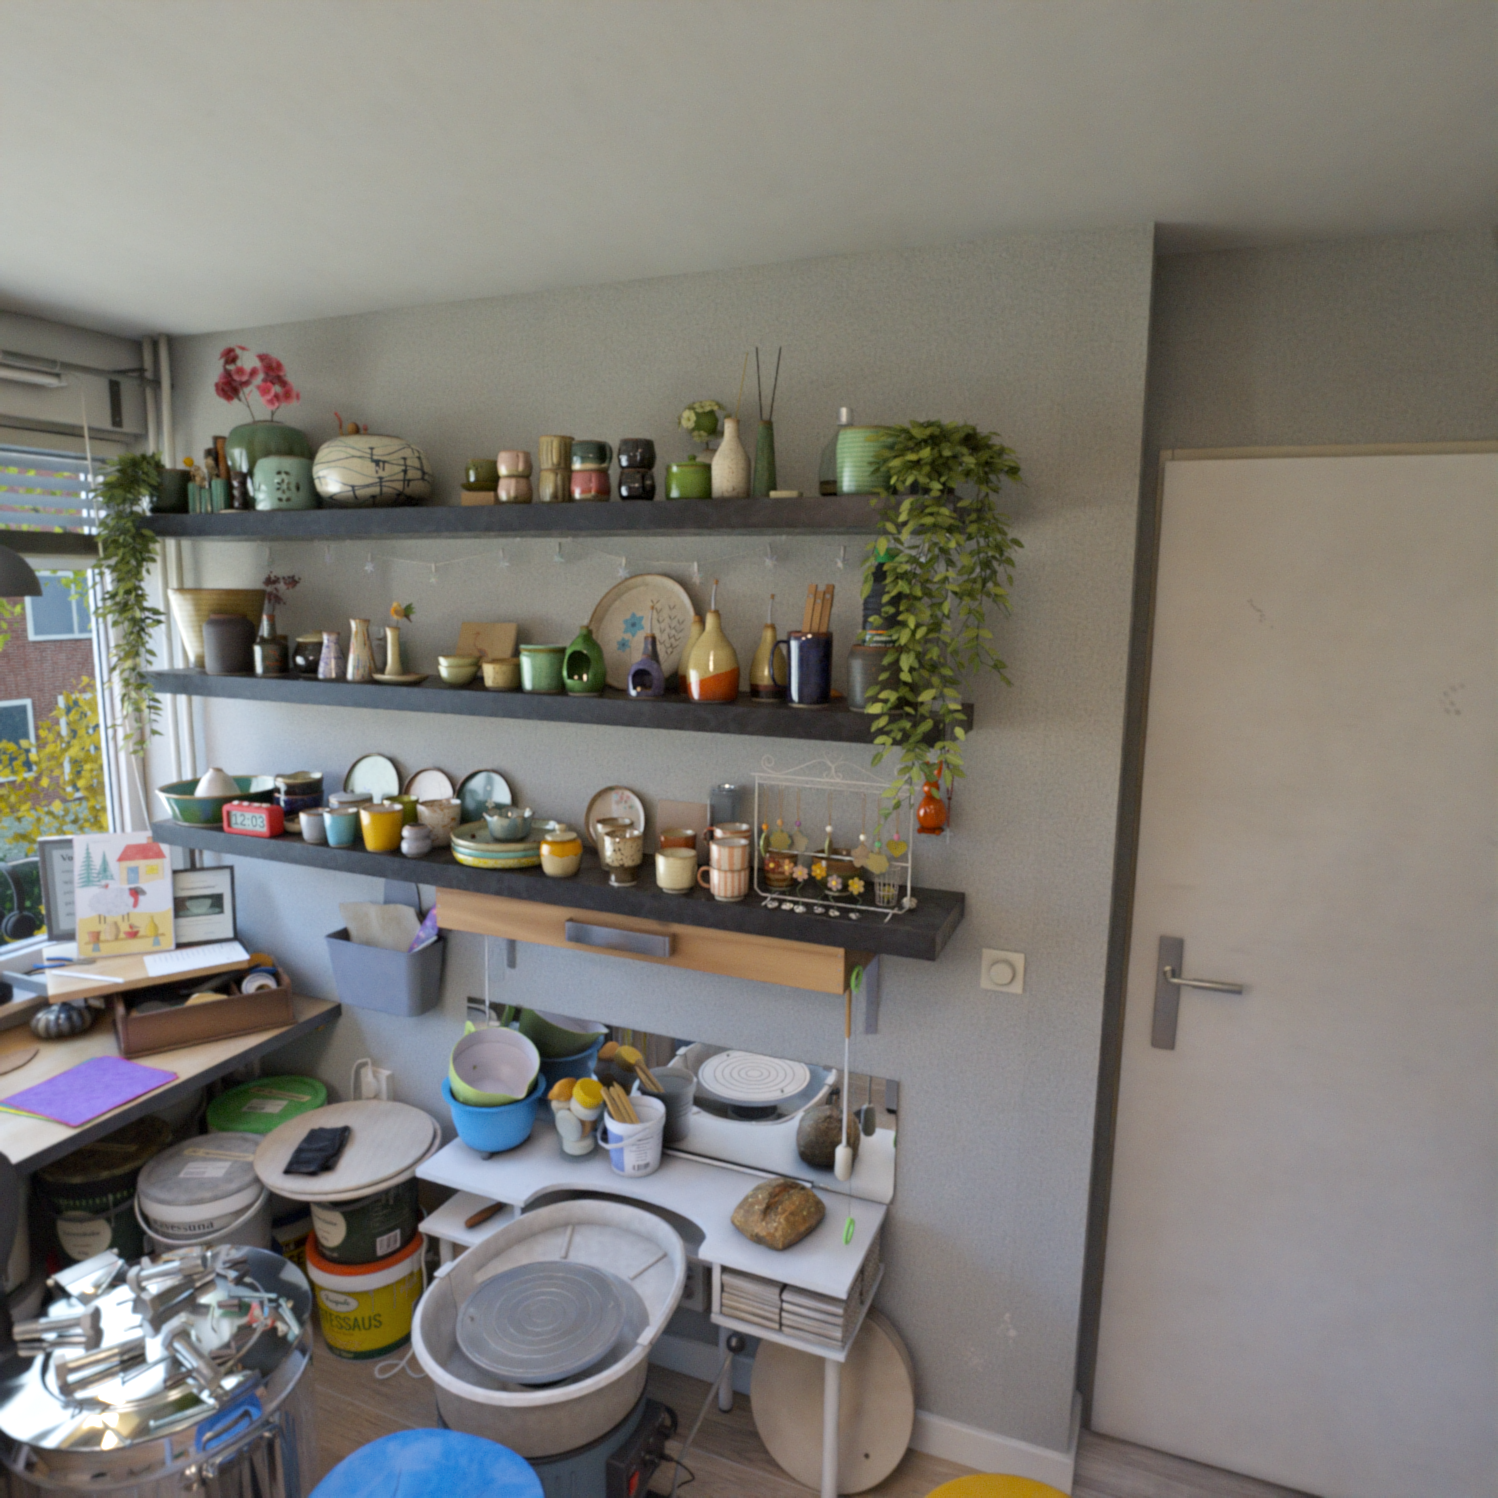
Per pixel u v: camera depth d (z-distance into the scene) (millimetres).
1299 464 1787
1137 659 1959
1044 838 1887
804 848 1851
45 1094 2119
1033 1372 2041
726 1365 1834
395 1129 2380
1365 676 1793
